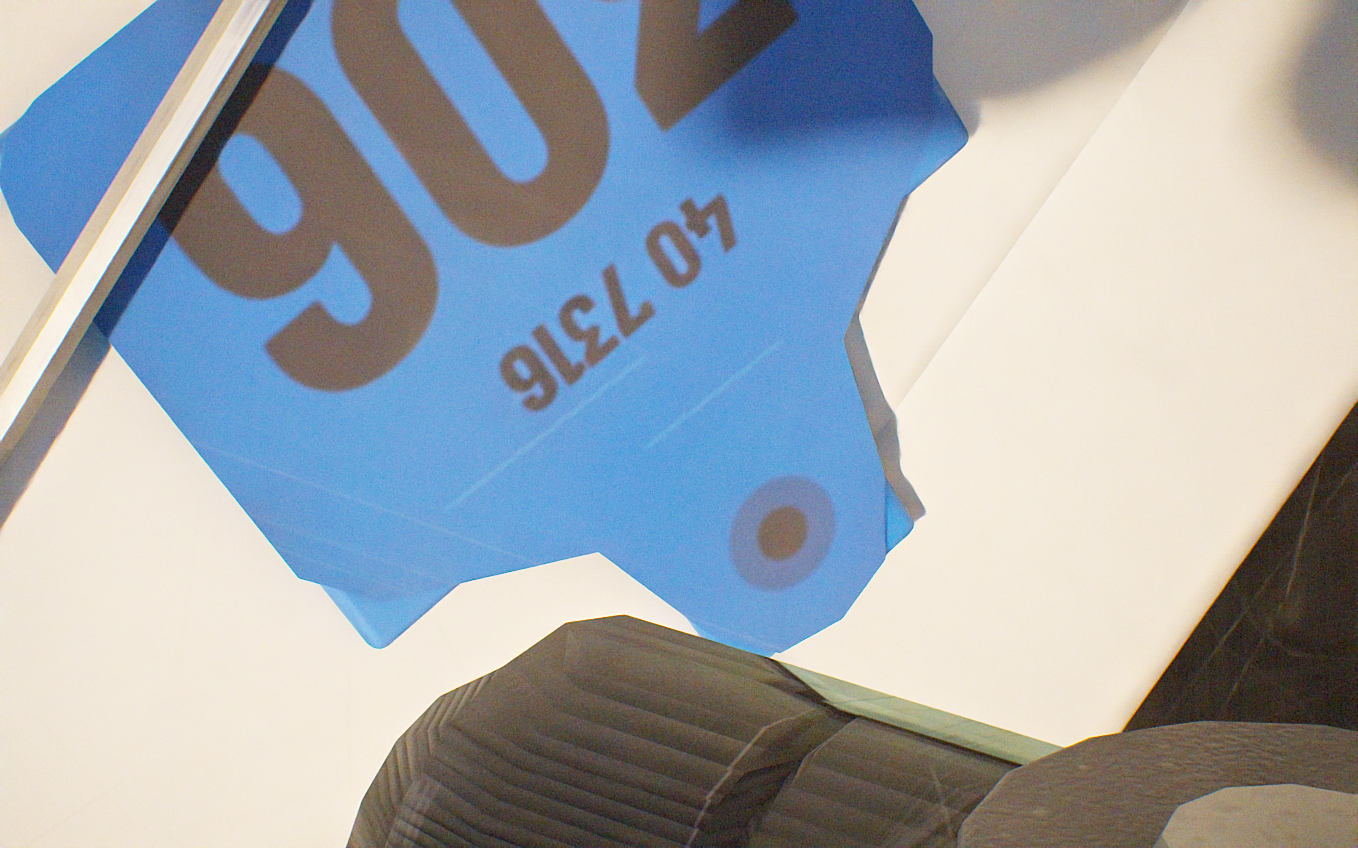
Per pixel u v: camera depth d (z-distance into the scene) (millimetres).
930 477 257
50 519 226
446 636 242
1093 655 269
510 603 244
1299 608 430
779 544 250
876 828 112
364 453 232
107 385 225
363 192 226
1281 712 423
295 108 222
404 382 232
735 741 117
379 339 230
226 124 221
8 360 214
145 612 231
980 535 261
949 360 255
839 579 253
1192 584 272
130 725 233
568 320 236
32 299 221
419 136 227
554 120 231
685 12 233
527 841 117
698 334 241
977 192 251
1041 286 256
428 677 242
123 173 214
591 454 240
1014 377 258
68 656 229
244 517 232
